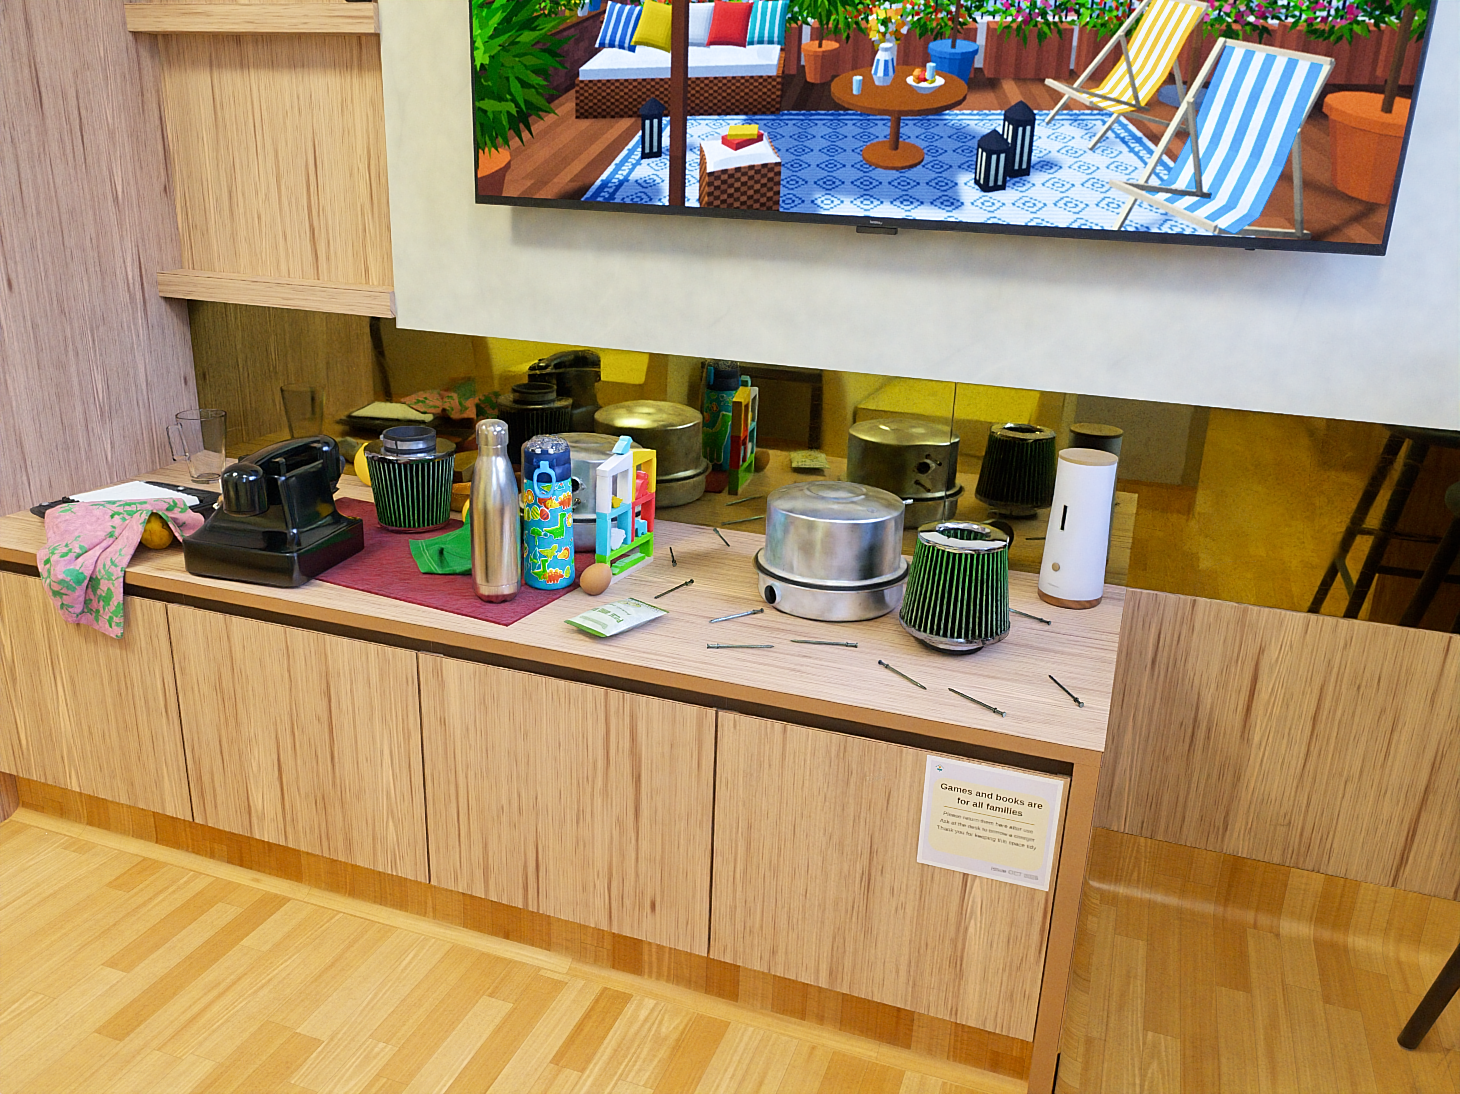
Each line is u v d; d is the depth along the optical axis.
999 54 1.607
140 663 1.860
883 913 1.534
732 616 1.698
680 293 1.930
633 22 1.761
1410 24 1.443
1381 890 1.873
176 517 1.907
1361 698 1.800
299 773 1.813
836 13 1.661
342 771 1.782
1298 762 1.861
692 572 1.876
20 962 1.761
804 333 1.880
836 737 1.481
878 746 1.465
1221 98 1.534
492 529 1.667
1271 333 1.654
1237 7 1.498
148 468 2.306
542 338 2.038
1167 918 1.956
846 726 1.513
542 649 1.587
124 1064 1.578
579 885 1.692
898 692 1.491
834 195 1.736
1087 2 1.553
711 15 1.720
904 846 1.494
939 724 1.424
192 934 1.834
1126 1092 1.591
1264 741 1.869
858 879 1.531
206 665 1.813
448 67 1.951
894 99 1.669
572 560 1.779
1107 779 1.976
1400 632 1.754
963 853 1.468
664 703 1.552
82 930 1.835
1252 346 1.667
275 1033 1.641
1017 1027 1.516
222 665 1.801
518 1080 1.575
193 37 2.156
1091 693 1.507
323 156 2.138
